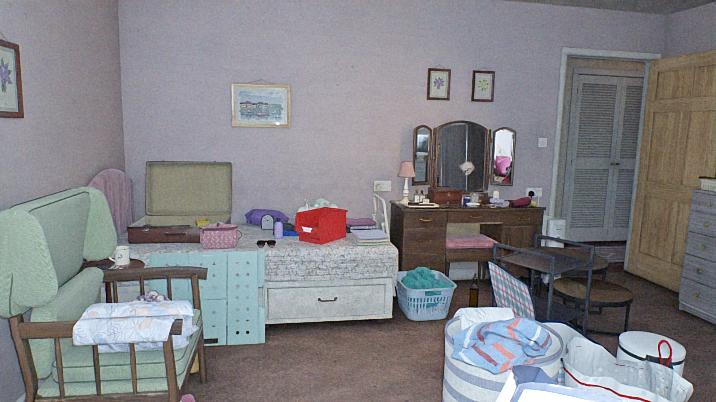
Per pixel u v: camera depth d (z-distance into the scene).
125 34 3.480
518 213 3.753
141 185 3.665
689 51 3.987
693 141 3.815
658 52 4.252
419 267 3.537
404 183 4.028
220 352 2.776
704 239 3.353
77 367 1.753
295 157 3.836
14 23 2.060
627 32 4.169
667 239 4.070
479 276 4.119
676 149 3.969
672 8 3.985
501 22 3.957
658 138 4.179
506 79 4.042
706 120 3.693
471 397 1.491
